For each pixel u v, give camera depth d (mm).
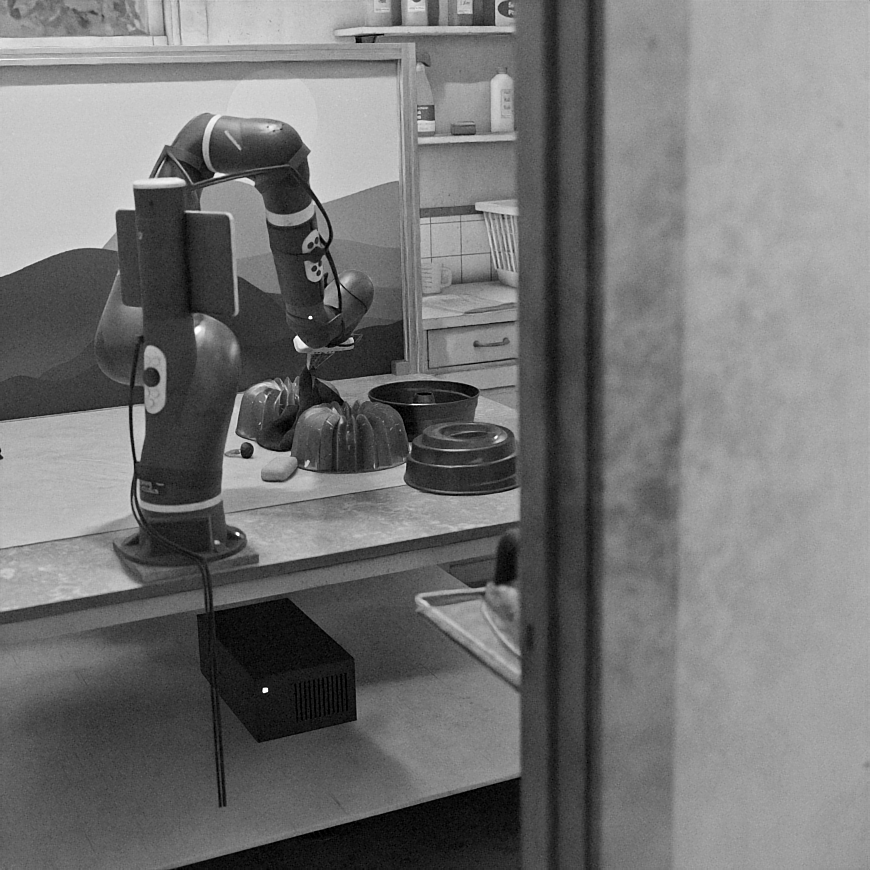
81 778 2690
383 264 3699
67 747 2819
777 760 1443
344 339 2898
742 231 1282
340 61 3529
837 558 1420
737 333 1304
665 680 1330
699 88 1229
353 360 3718
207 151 2468
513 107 4380
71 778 2691
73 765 2743
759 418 1337
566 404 1275
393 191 3667
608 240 1199
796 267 1318
